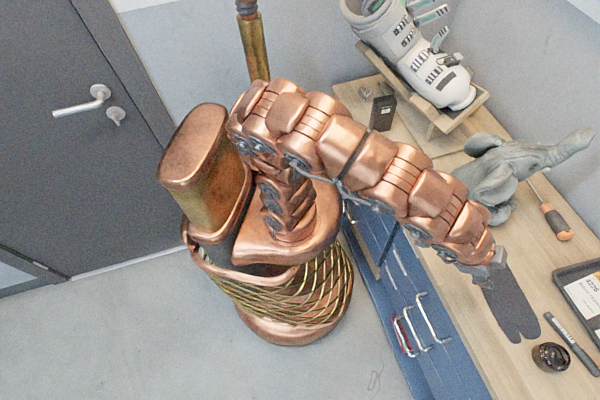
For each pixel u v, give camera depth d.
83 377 1.536
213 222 0.905
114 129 1.096
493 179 0.717
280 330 1.415
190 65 0.987
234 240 1.044
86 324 1.659
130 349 1.589
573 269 0.776
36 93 0.924
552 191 0.901
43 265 1.607
